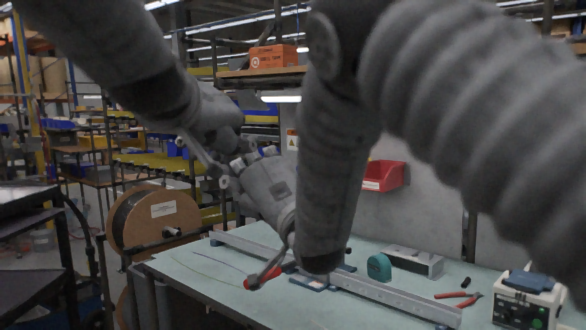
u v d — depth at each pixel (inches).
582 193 6.51
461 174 8.48
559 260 7.02
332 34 10.33
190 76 20.31
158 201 70.54
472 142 7.99
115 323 100.12
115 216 71.31
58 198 65.85
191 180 95.31
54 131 164.13
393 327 34.99
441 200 48.96
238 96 92.11
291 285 43.02
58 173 187.08
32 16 10.90
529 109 7.10
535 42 7.78
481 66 8.03
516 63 7.57
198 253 52.21
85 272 129.90
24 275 67.27
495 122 7.56
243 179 30.38
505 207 7.56
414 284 42.90
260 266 47.95
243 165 32.45
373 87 9.96
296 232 23.09
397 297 37.19
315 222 20.02
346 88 11.44
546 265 7.31
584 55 29.08
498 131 7.39
